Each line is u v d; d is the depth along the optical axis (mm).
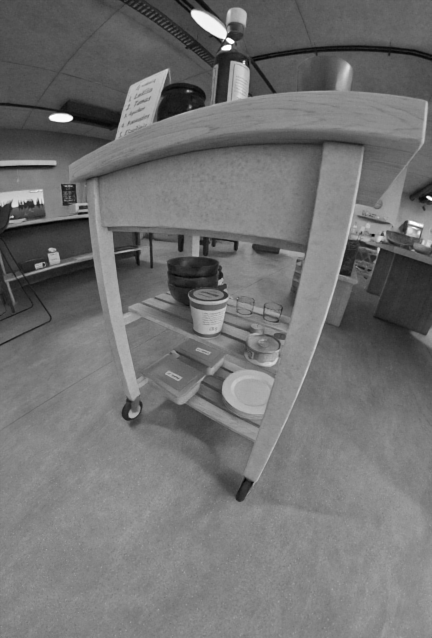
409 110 93
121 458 629
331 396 975
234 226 268
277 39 1106
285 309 1893
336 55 1150
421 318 1691
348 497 547
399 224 6012
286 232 236
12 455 519
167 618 257
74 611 216
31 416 684
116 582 309
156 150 236
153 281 2330
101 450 639
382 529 435
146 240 5949
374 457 671
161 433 744
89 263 2338
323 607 277
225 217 268
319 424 826
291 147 186
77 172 344
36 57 864
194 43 1150
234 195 247
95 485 527
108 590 286
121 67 1499
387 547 383
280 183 213
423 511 451
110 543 392
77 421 721
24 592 204
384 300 1853
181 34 1013
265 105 150
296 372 297
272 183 217
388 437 748
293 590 325
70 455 593
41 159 2961
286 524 487
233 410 632
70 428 686
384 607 240
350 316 1915
